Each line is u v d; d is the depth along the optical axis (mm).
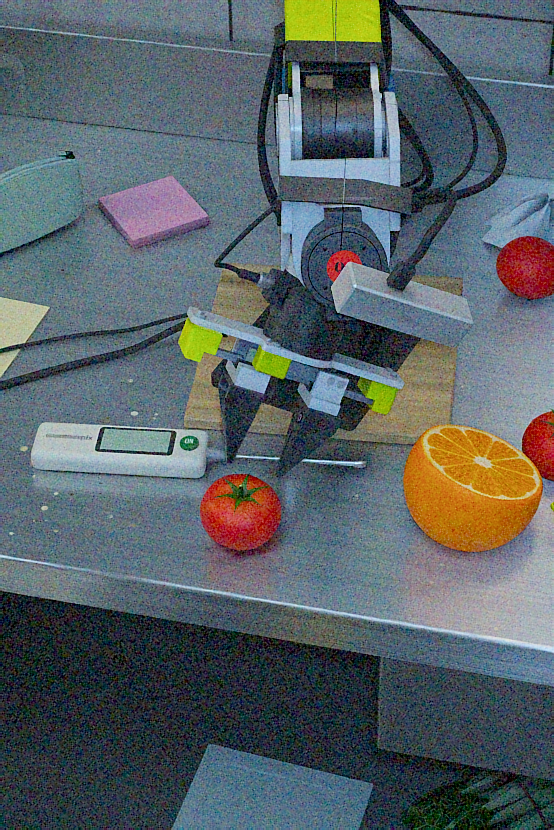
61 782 1913
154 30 1681
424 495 1246
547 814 1810
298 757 1933
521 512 1243
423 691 1308
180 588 1275
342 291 1115
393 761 1927
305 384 1281
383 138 1212
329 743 1947
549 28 1582
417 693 1312
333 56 1221
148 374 1453
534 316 1502
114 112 1724
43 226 1584
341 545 1302
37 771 1925
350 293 1107
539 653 1228
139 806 1888
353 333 1393
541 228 1557
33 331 1495
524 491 1253
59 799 1896
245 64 1653
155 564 1290
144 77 1690
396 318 1127
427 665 1289
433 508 1243
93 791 1904
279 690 2005
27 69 1716
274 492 1291
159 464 1347
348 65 1226
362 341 1410
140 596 1290
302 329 1236
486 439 1299
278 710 1983
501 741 1324
